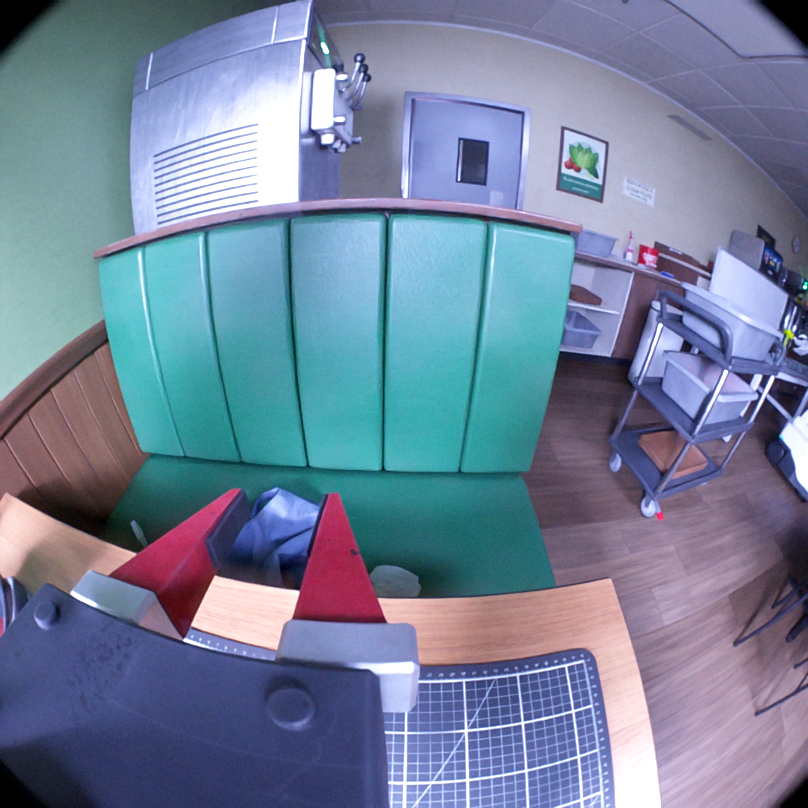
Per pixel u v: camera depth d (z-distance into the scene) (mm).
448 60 1469
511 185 2162
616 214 2170
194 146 486
